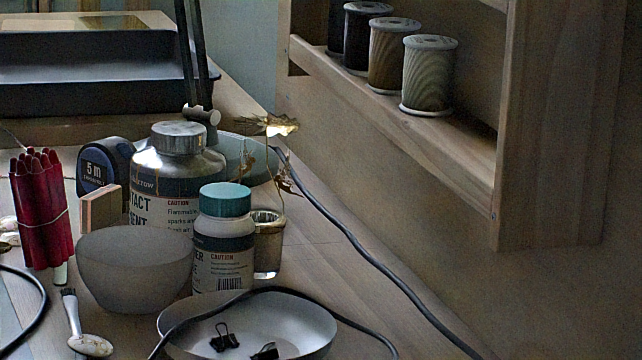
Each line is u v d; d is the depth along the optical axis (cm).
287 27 141.7
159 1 240.7
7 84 168.5
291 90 168.8
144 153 135.9
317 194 157.0
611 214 101.2
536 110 97.7
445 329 123.7
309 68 136.0
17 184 130.8
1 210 148.1
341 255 140.5
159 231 131.2
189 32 222.4
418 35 121.7
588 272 104.8
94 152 148.4
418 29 131.9
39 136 169.4
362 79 130.9
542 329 112.1
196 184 133.5
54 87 170.8
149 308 125.1
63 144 170.6
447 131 116.6
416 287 133.8
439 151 108.2
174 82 173.8
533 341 113.7
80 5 279.9
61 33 194.1
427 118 119.9
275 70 181.3
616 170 100.2
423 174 132.8
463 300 125.9
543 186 99.7
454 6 124.2
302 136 165.9
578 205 101.0
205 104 159.6
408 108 120.9
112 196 144.3
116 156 147.2
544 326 111.8
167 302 126.1
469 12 121.4
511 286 116.8
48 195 131.5
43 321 123.2
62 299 126.6
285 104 171.3
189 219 134.2
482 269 121.9
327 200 155.3
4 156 164.6
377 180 144.0
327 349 114.9
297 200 154.9
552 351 110.8
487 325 121.6
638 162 97.4
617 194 100.3
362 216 148.7
